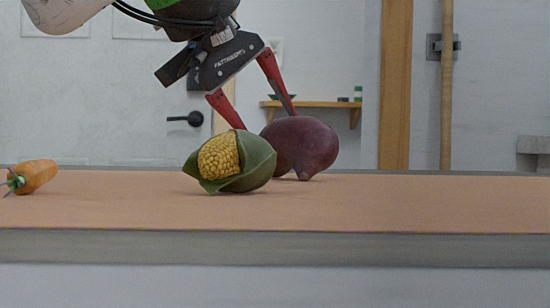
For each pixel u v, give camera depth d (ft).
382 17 11.083
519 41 11.184
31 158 18.755
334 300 2.377
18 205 3.988
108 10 18.721
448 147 11.011
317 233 3.135
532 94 11.212
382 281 2.378
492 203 4.516
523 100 11.211
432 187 5.773
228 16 6.178
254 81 18.856
